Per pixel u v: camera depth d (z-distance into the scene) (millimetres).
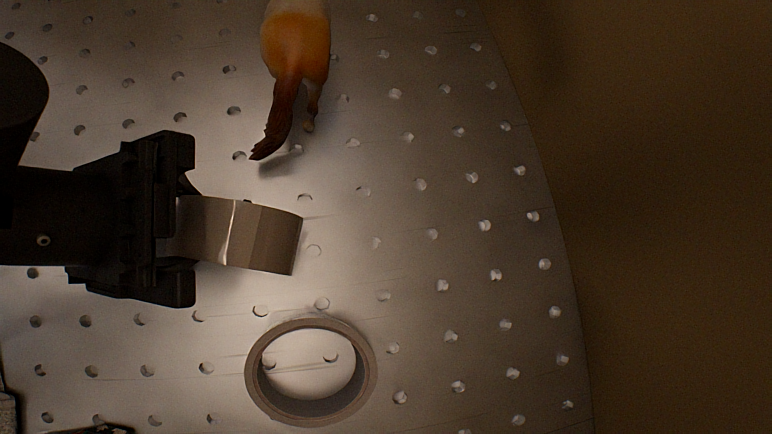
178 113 417
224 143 402
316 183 386
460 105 408
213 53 439
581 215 327
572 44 309
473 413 304
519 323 331
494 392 310
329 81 422
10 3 482
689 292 206
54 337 340
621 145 271
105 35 454
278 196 383
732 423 150
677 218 220
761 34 144
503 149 390
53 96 428
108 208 208
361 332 337
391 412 310
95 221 201
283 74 300
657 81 227
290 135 403
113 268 201
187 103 419
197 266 374
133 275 197
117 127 412
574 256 338
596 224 307
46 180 195
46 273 362
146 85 428
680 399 197
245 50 438
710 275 190
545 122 368
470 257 355
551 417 296
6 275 361
